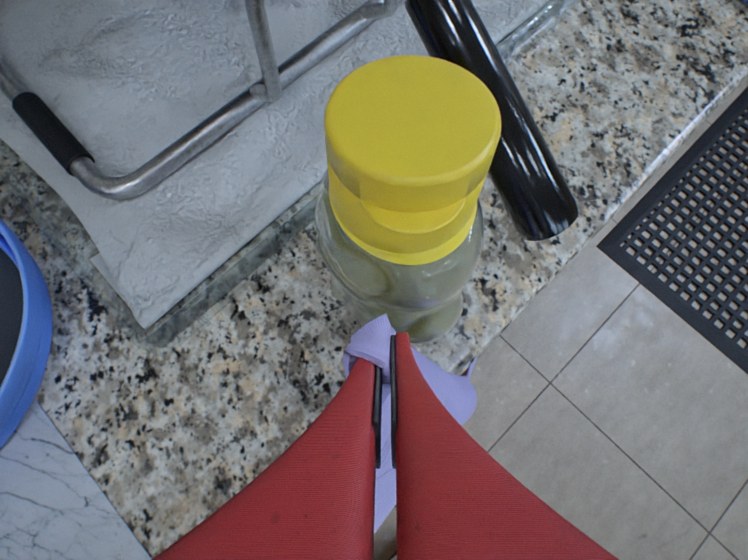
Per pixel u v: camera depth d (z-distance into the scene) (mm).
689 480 1088
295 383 259
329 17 332
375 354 117
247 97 294
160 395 257
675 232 1274
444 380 190
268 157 296
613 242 1265
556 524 77
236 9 335
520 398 1146
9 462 245
